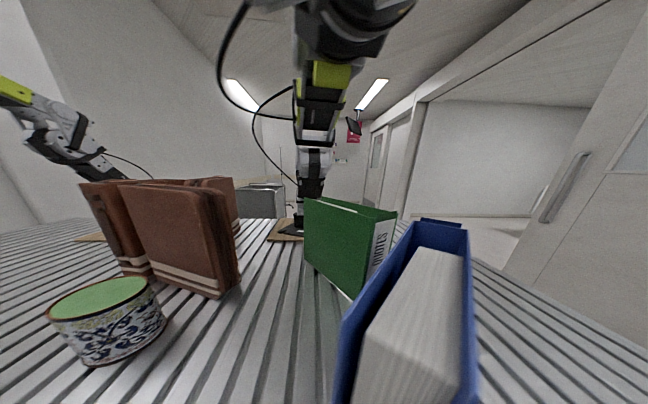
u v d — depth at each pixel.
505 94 2.566
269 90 2.663
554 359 0.229
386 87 2.456
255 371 0.206
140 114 1.183
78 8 0.864
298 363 0.215
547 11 0.969
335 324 0.271
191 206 0.241
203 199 0.249
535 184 3.492
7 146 0.779
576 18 0.963
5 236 0.545
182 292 0.329
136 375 0.198
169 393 0.184
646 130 0.690
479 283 0.381
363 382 0.094
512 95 2.592
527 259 1.050
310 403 0.179
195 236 0.262
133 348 0.218
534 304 0.325
